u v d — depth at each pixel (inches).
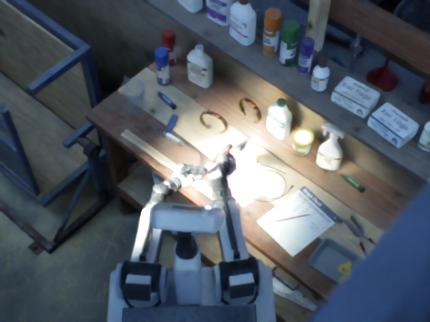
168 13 119.27
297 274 113.87
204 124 129.76
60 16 171.58
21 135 161.92
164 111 132.68
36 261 154.74
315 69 107.27
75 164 157.40
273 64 112.82
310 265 114.76
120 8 148.94
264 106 133.27
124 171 149.33
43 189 153.77
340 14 110.78
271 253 115.97
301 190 122.69
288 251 116.10
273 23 108.07
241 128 130.38
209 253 141.18
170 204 82.96
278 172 124.89
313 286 112.71
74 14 165.68
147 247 101.13
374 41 109.46
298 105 126.87
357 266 24.56
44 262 154.59
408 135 102.36
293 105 127.94
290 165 125.72
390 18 105.05
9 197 163.88
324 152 121.83
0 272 153.33
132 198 149.19
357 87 106.99
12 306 149.04
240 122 131.16
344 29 193.51
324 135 119.39
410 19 145.55
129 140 128.47
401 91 135.13
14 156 144.56
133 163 169.03
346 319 22.74
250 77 131.73
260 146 128.09
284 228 118.56
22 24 144.00
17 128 163.03
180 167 124.99
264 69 112.24
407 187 120.45
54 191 153.56
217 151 127.48
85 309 148.49
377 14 105.61
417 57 105.54
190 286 87.27
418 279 21.14
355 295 23.44
